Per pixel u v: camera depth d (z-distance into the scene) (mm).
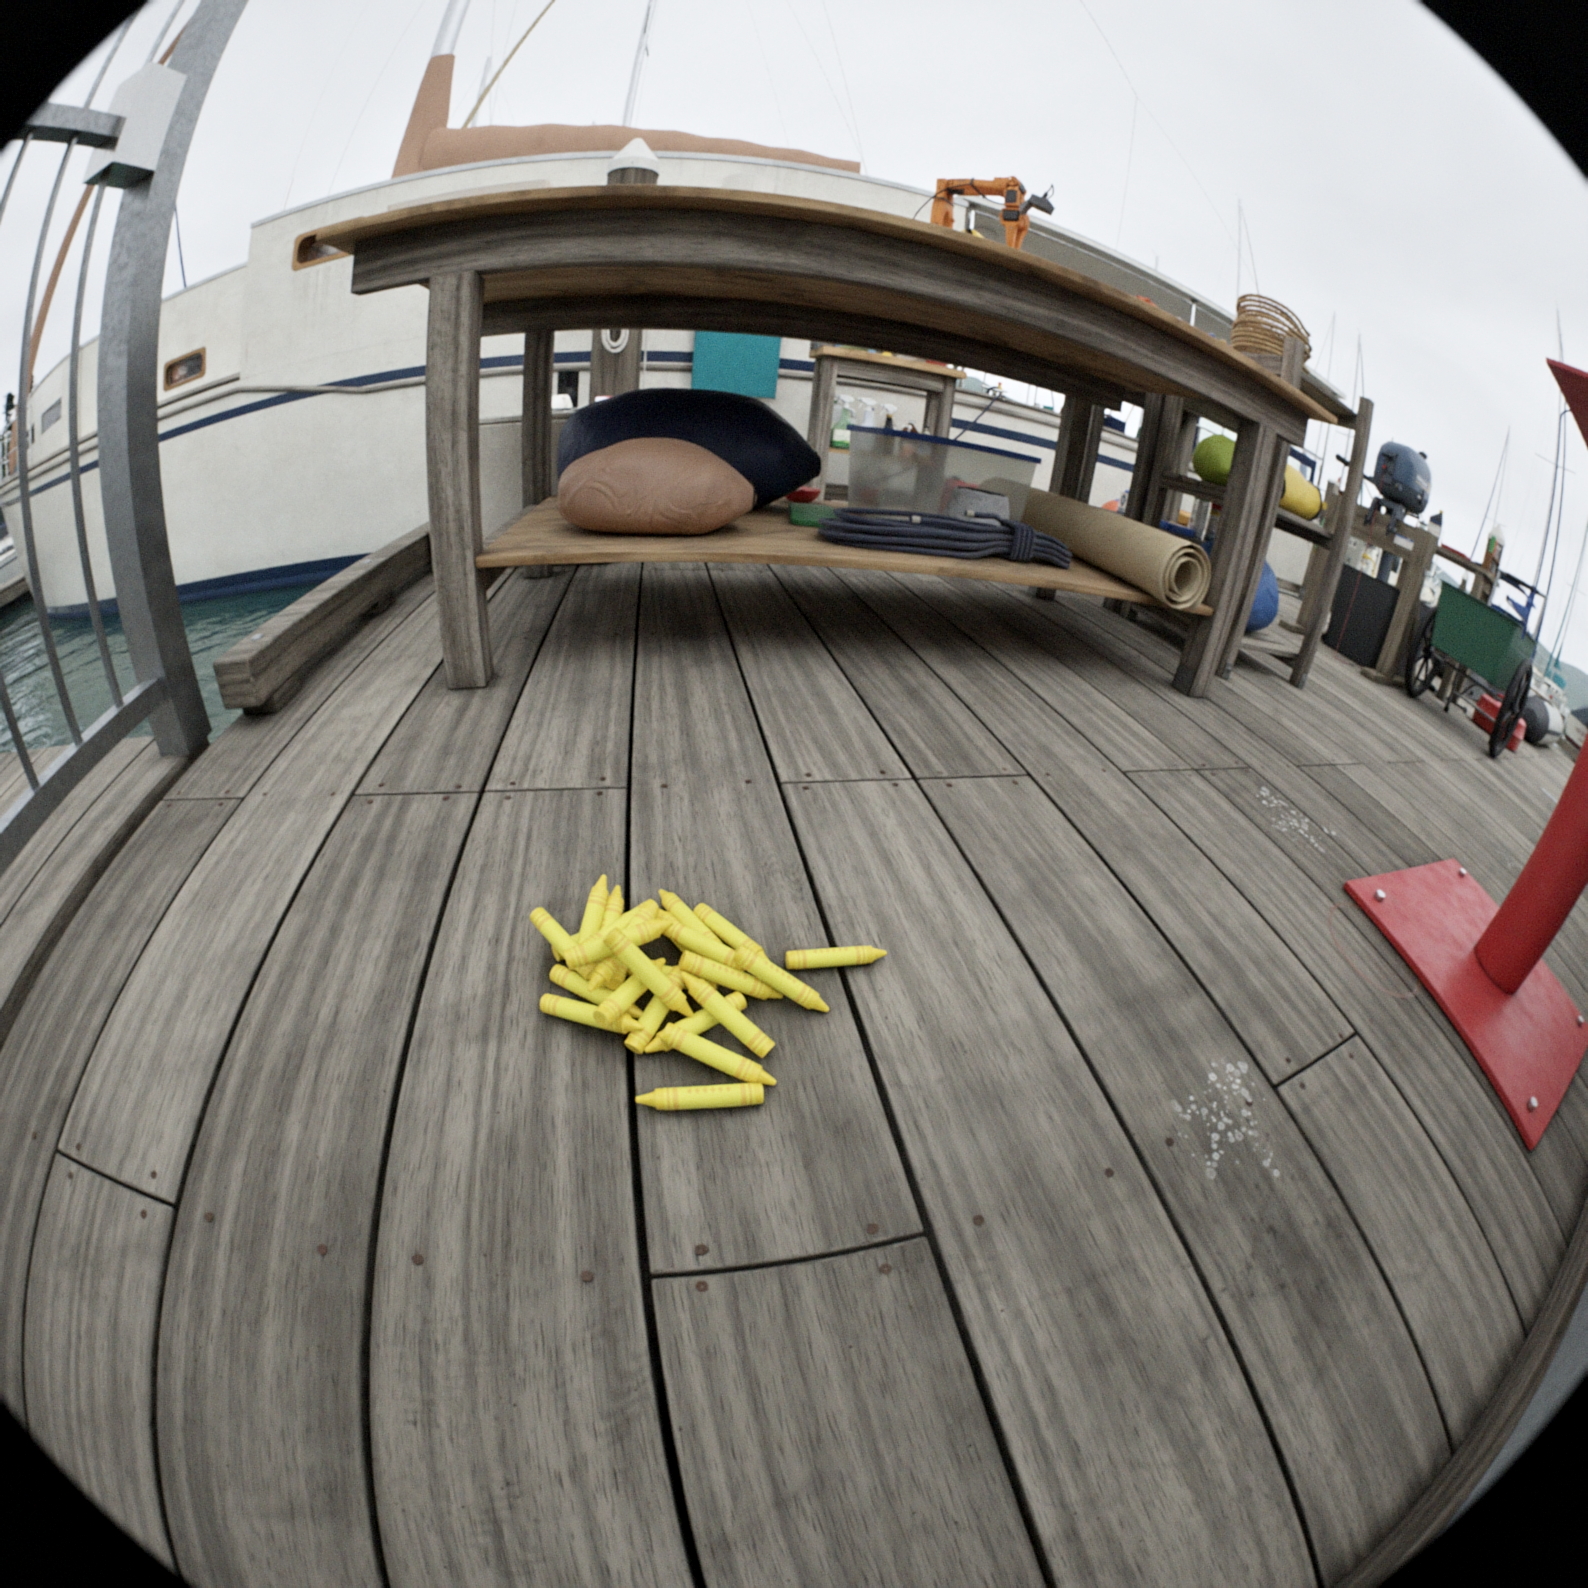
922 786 821
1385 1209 272
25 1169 141
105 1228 164
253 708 820
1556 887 361
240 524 2714
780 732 911
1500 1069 336
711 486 951
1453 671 2024
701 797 752
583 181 2208
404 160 2951
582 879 608
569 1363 239
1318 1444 115
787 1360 259
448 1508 128
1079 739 995
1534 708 1957
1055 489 1703
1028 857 704
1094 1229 329
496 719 874
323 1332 202
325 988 437
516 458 1487
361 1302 232
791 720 947
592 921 516
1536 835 914
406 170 3022
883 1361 258
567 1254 302
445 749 791
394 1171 321
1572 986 411
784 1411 229
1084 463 1916
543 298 1171
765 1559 138
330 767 722
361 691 923
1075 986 535
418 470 2922
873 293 1081
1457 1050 398
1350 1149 338
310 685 933
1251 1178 342
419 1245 280
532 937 534
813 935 576
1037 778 866
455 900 558
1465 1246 191
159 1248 184
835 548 1035
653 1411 221
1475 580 1765
